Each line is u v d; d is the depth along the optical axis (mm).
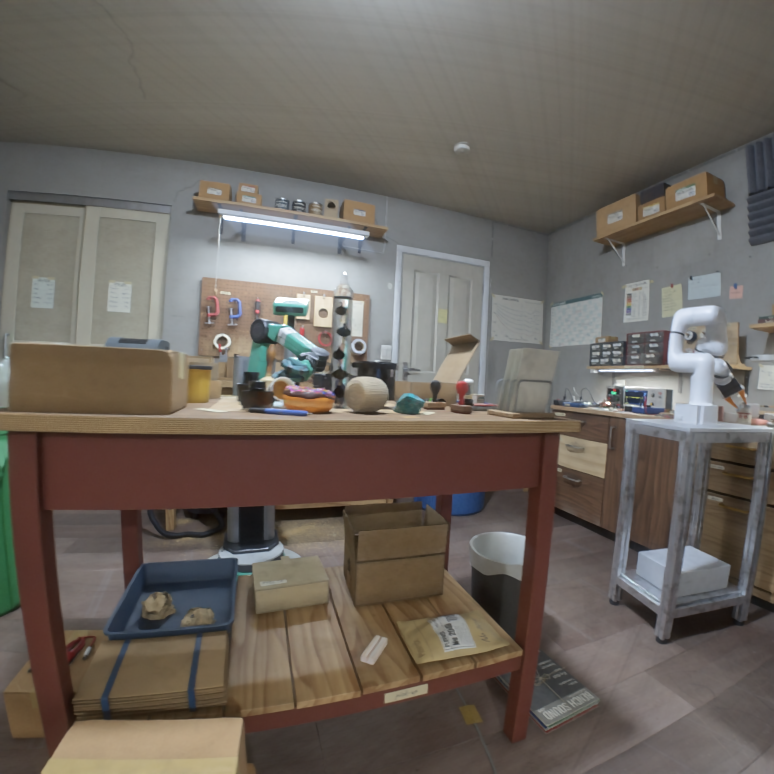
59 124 1974
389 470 719
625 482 1480
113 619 757
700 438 1202
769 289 1821
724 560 1508
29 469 507
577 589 1620
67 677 547
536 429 783
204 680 638
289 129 2159
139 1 1243
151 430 542
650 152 2128
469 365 3320
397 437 722
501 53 1531
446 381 1200
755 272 1889
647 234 2538
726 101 1599
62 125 1988
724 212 2039
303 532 2154
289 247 2762
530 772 765
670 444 1807
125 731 475
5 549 1124
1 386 2193
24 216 2198
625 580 1440
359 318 2939
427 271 3152
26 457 505
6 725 718
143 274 2457
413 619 957
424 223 3123
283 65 1651
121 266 2405
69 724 527
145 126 2078
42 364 504
